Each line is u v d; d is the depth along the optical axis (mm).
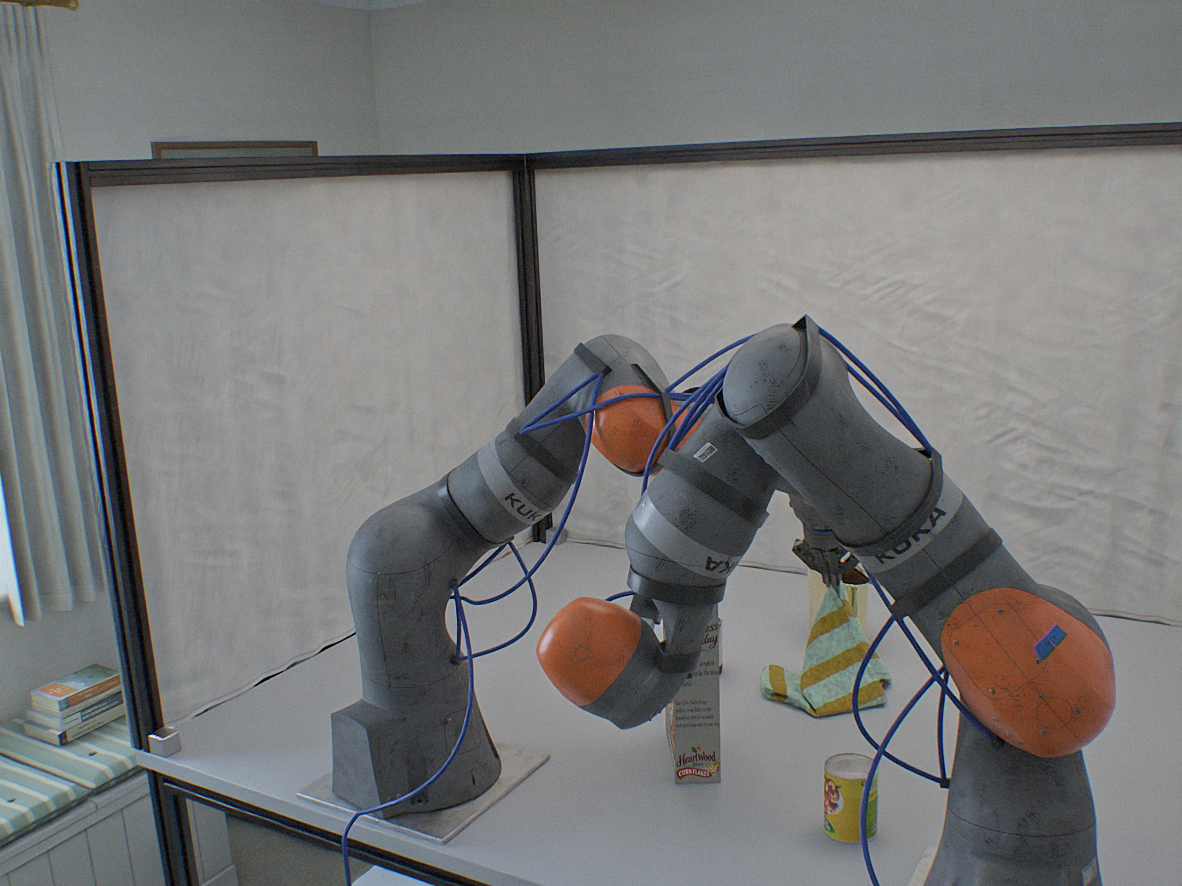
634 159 2624
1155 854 1530
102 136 2878
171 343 1977
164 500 1985
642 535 1296
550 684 2157
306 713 2075
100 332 1797
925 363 2436
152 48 2984
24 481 2699
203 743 1973
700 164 2598
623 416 1538
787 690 2020
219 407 2076
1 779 2449
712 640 1726
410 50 3642
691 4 3143
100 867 2473
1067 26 2686
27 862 2314
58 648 2885
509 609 2545
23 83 2597
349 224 2334
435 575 1665
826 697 1985
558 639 1334
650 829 1659
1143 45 2614
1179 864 1504
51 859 2363
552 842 1637
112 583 1885
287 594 2273
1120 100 2665
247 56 3268
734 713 2008
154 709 1945
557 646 1333
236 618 2147
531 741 1939
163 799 1966
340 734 1719
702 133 3212
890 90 2928
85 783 2455
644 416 1536
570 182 2776
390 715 1705
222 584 2113
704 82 3175
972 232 2326
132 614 1890
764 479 1300
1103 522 2318
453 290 2648
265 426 2183
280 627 2255
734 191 2566
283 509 2243
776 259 2552
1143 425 2245
